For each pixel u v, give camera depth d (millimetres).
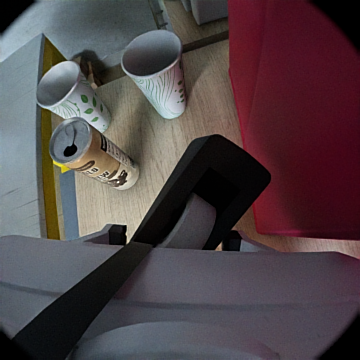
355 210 61
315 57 69
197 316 61
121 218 303
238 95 272
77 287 55
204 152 127
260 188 129
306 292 68
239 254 95
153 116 336
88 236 121
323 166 80
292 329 55
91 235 123
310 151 90
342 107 60
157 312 62
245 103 233
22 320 51
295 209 119
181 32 412
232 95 311
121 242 138
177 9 436
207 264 85
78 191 334
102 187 325
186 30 410
